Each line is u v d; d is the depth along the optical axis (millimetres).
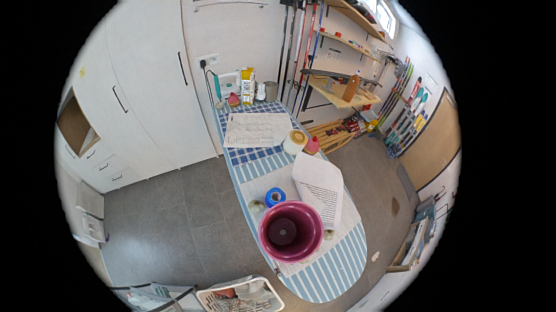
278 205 250
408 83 845
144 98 571
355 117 1601
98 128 420
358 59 934
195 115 882
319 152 490
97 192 753
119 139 631
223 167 1376
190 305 360
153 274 522
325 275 216
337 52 823
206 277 677
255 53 697
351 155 1526
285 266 252
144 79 483
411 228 591
